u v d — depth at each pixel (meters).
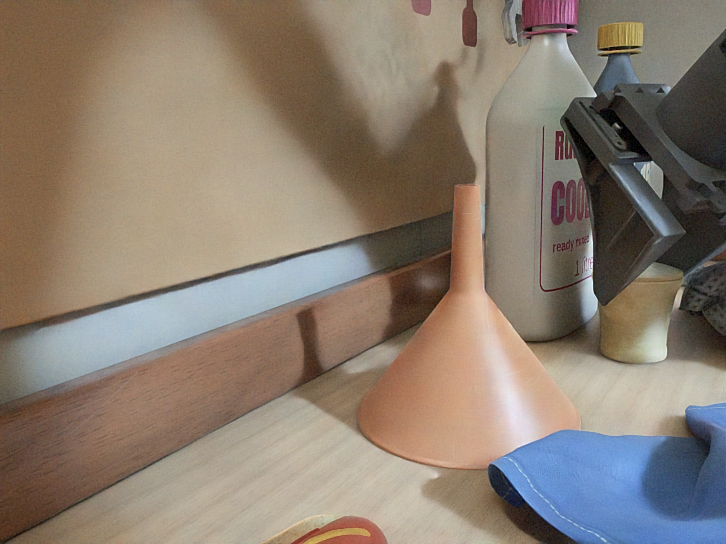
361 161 0.441
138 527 0.260
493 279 0.473
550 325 0.463
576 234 0.467
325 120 0.404
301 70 0.380
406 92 0.483
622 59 0.593
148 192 0.298
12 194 0.246
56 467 0.266
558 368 0.417
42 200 0.256
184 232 0.317
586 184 0.396
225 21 0.328
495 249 0.468
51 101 0.256
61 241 0.264
